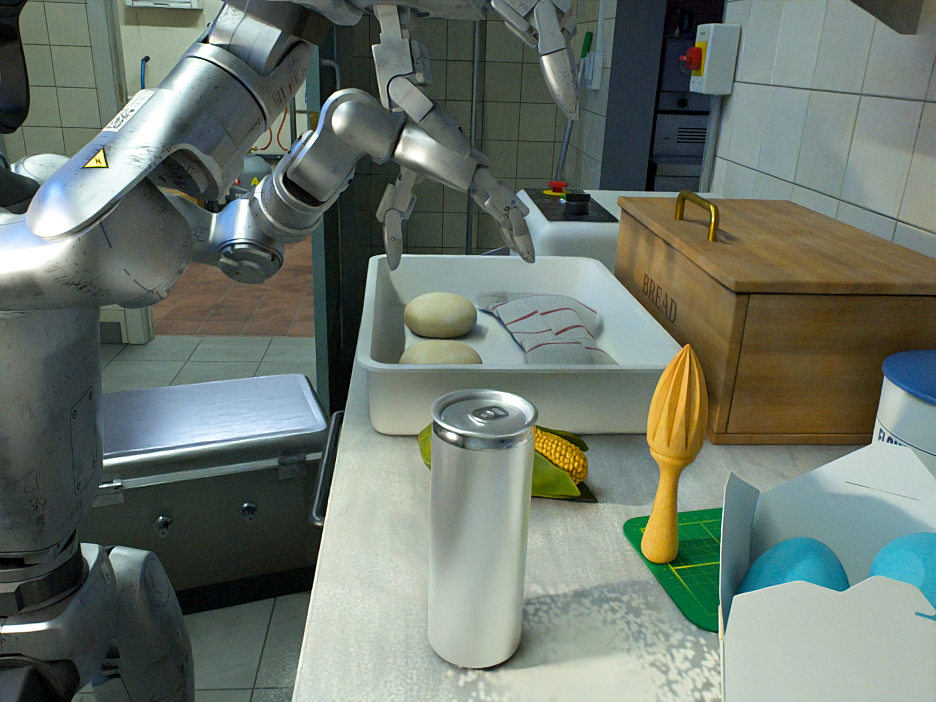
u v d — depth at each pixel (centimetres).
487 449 41.1
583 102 293.6
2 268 41.1
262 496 177.7
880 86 108.4
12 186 61.5
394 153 70.1
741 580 43.5
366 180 324.7
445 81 313.1
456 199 329.8
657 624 50.9
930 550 40.2
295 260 483.7
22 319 57.6
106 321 338.7
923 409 60.5
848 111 116.2
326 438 98.9
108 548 87.4
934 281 70.4
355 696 44.5
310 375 316.5
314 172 69.0
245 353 336.4
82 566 74.9
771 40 141.2
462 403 45.1
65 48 300.3
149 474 166.9
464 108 317.1
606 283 101.1
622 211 107.1
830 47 121.3
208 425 179.8
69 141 312.1
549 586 54.2
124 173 40.0
